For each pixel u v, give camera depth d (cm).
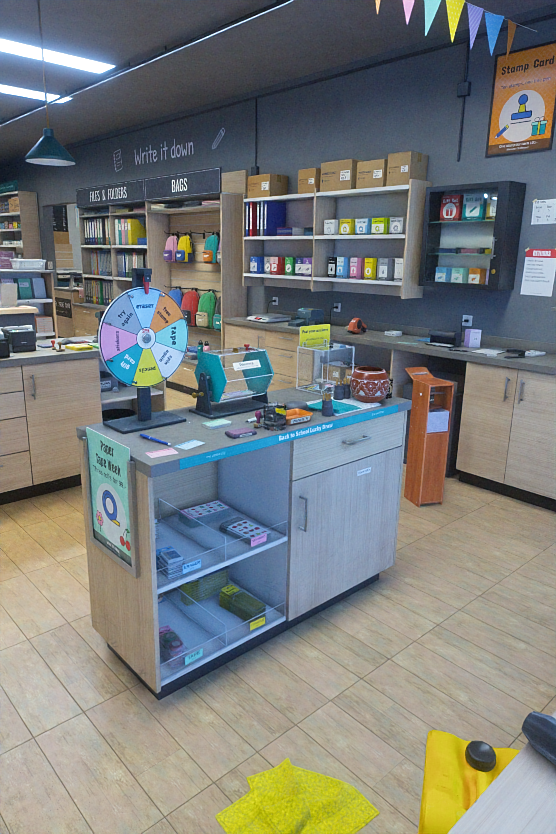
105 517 201.1
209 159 623.6
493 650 234.0
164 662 207.7
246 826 157.4
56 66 495.9
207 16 385.3
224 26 388.3
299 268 529.3
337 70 482.6
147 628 192.5
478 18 315.8
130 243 718.3
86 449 202.0
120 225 729.1
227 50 449.2
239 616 234.7
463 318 433.0
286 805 160.6
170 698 205.8
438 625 249.3
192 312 662.3
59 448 369.1
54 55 464.8
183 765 179.0
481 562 301.5
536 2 355.3
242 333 552.2
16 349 356.5
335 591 251.6
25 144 866.5
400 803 167.8
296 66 484.4
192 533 227.1
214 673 218.4
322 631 243.9
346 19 386.1
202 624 229.3
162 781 173.4
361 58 461.9
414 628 246.9
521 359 366.3
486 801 81.4
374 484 254.6
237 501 246.9
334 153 498.8
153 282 693.8
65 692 207.7
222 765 179.2
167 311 208.5
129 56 467.1
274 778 174.6
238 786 172.3
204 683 213.2
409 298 466.8
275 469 224.8
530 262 391.1
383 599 267.4
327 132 500.7
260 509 235.9
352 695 208.7
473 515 356.3
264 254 581.8
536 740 87.8
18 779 173.2
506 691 212.0
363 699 206.9
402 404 252.9
